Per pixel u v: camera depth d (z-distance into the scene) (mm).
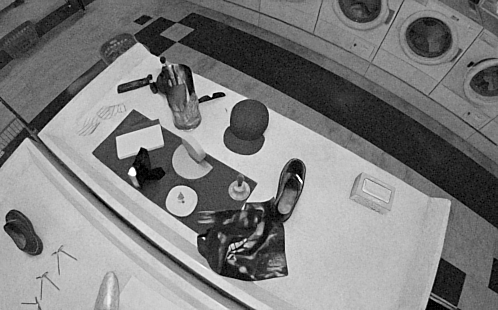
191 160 976
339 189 965
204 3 2997
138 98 1176
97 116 1123
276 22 2621
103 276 779
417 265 782
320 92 2321
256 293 733
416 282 737
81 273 777
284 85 2349
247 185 957
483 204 1752
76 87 2334
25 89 2347
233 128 1040
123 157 1010
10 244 798
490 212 1709
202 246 802
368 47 2162
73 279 762
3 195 893
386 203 863
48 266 775
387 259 822
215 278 730
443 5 1419
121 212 824
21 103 2243
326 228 888
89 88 1114
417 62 1895
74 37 2793
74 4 3279
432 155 2006
